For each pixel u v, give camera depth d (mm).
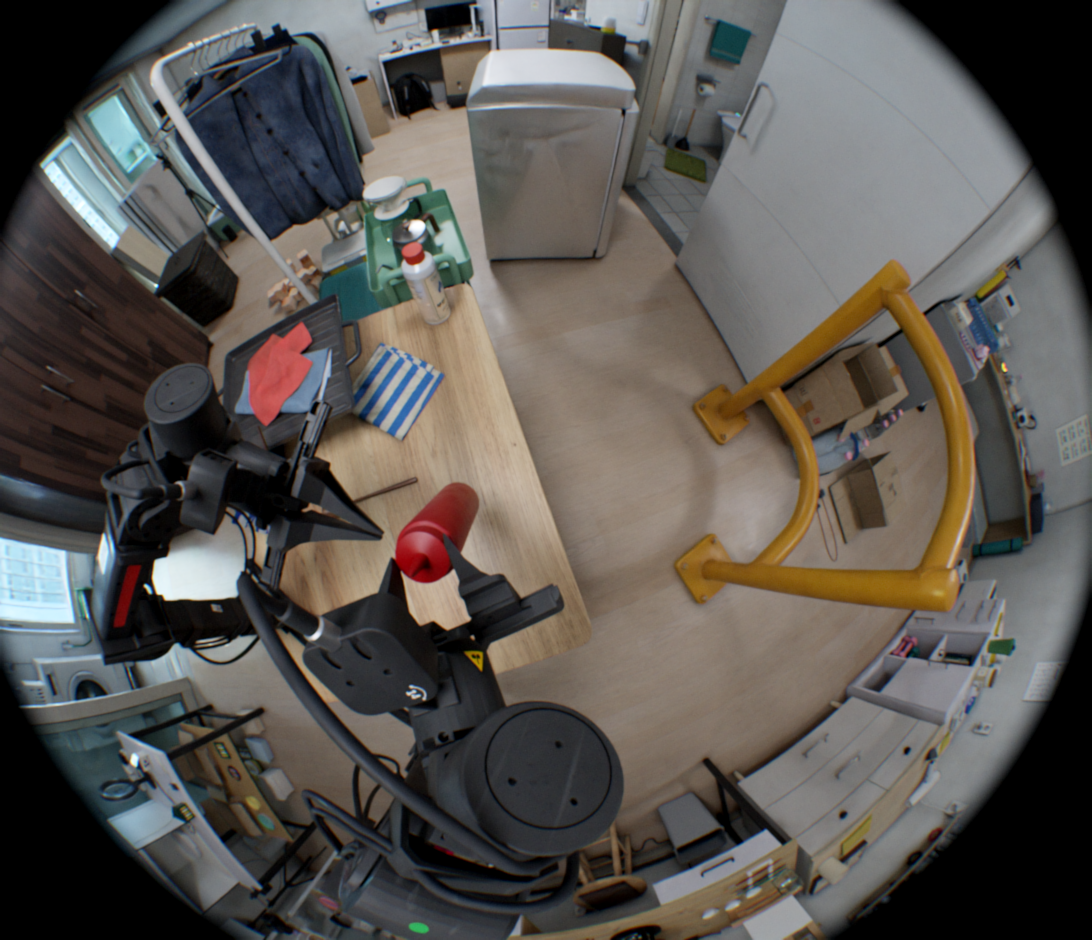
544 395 1473
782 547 925
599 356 1526
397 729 1092
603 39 874
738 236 1158
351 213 1622
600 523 1338
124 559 140
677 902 310
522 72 773
